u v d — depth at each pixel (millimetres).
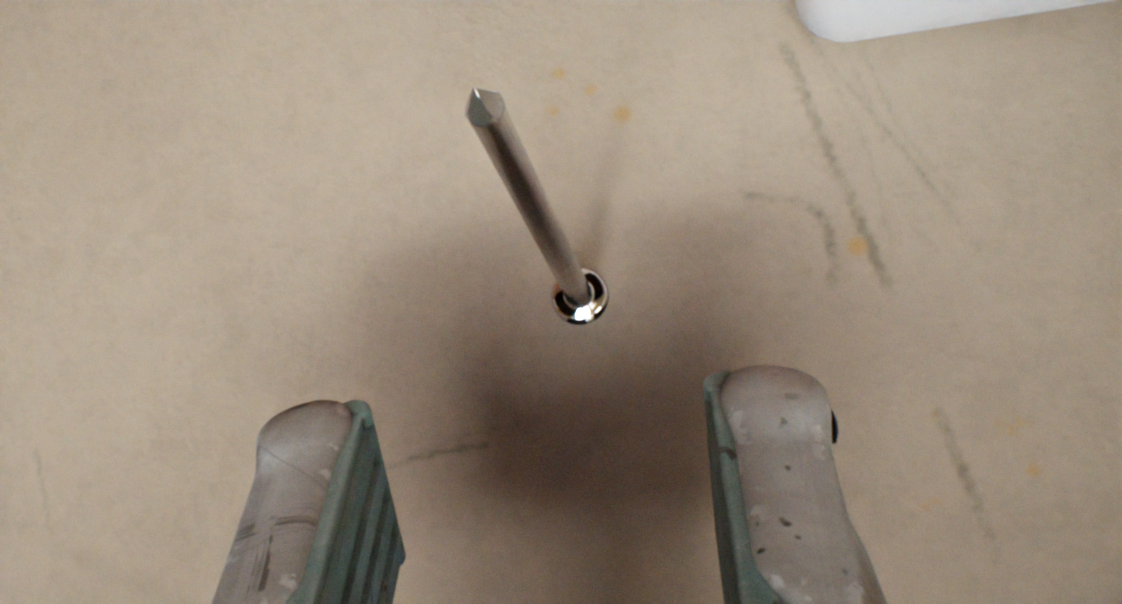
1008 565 210
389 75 251
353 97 251
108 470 245
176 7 264
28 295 257
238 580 146
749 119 234
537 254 237
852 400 221
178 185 255
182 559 239
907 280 223
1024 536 211
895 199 226
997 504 212
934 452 216
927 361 219
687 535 221
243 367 244
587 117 241
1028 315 218
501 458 231
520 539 227
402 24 253
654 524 223
